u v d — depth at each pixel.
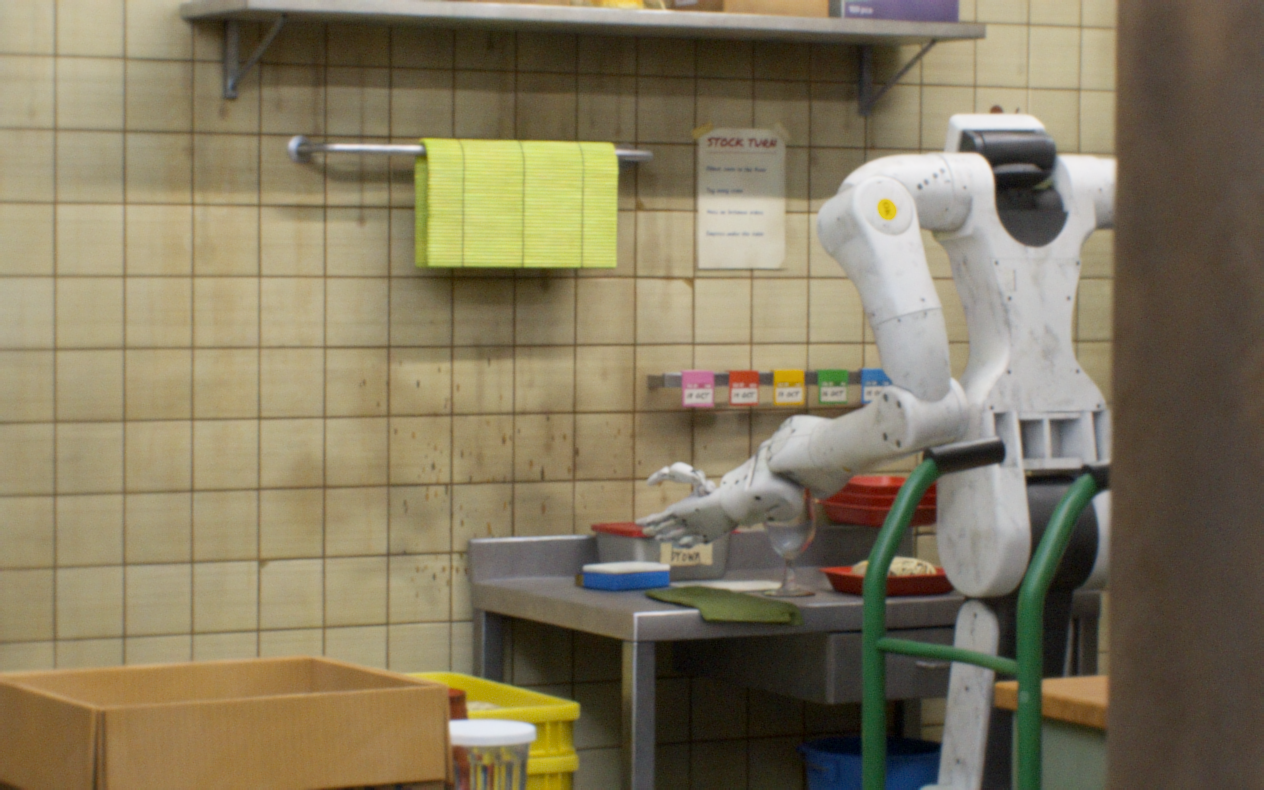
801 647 4.994
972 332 4.728
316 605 5.118
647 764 4.795
